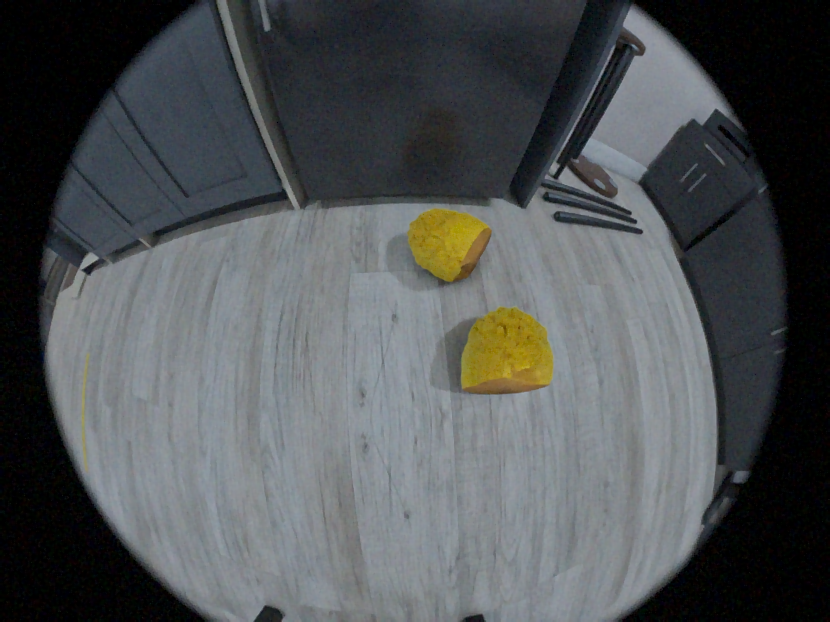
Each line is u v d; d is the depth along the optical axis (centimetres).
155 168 25.0
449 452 36.4
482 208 59.6
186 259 49.1
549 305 49.0
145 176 24.9
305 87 24.5
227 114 23.7
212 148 29.5
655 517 23.1
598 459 34.5
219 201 43.4
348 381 40.6
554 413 39.4
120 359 33.4
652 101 38.7
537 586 20.9
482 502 32.2
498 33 16.6
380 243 52.7
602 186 69.8
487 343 33.1
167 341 39.0
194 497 24.8
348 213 56.2
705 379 41.0
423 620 17.8
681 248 70.1
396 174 47.5
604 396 40.6
